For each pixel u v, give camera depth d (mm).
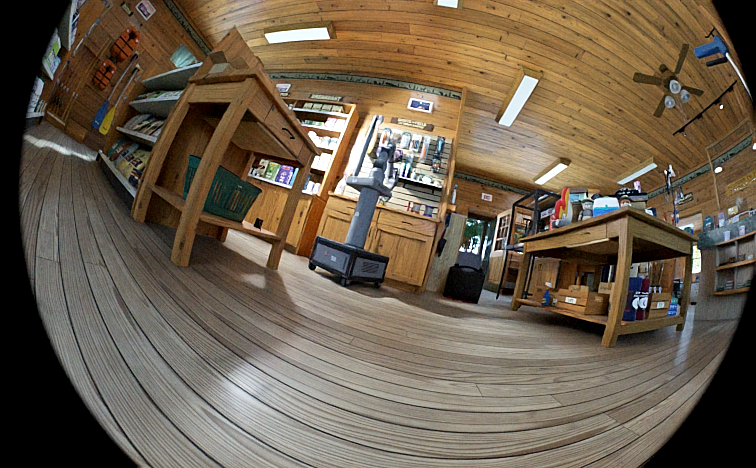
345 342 619
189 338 275
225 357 293
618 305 734
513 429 239
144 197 691
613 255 1869
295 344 491
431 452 195
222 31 2807
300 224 2429
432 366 571
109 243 316
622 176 3385
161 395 103
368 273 1743
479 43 2399
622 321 746
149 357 148
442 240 2610
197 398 149
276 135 1056
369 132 2237
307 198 2515
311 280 1390
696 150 1379
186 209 619
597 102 2309
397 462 167
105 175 852
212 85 842
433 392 411
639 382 226
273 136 1060
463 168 6071
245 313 537
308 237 2573
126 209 668
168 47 2191
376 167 2088
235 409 176
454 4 1892
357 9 2346
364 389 378
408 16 2318
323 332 643
